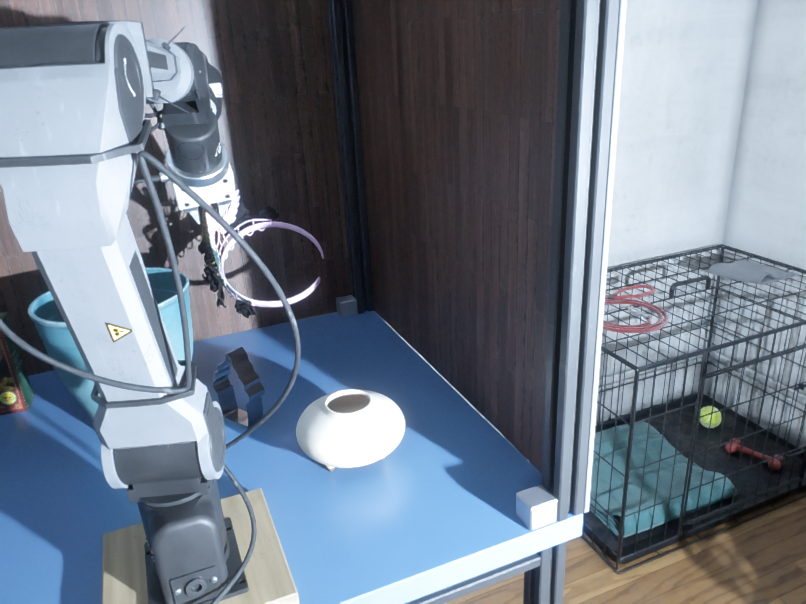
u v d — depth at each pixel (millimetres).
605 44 455
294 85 960
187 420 474
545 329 617
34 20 811
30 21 810
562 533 614
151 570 553
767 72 1756
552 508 599
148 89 415
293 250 1046
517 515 617
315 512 639
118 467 491
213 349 999
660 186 1827
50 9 814
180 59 581
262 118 958
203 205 388
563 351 544
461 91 679
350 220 1037
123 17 847
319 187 1028
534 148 577
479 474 681
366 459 657
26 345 412
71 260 375
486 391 763
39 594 560
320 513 638
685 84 1741
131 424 470
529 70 561
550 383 572
